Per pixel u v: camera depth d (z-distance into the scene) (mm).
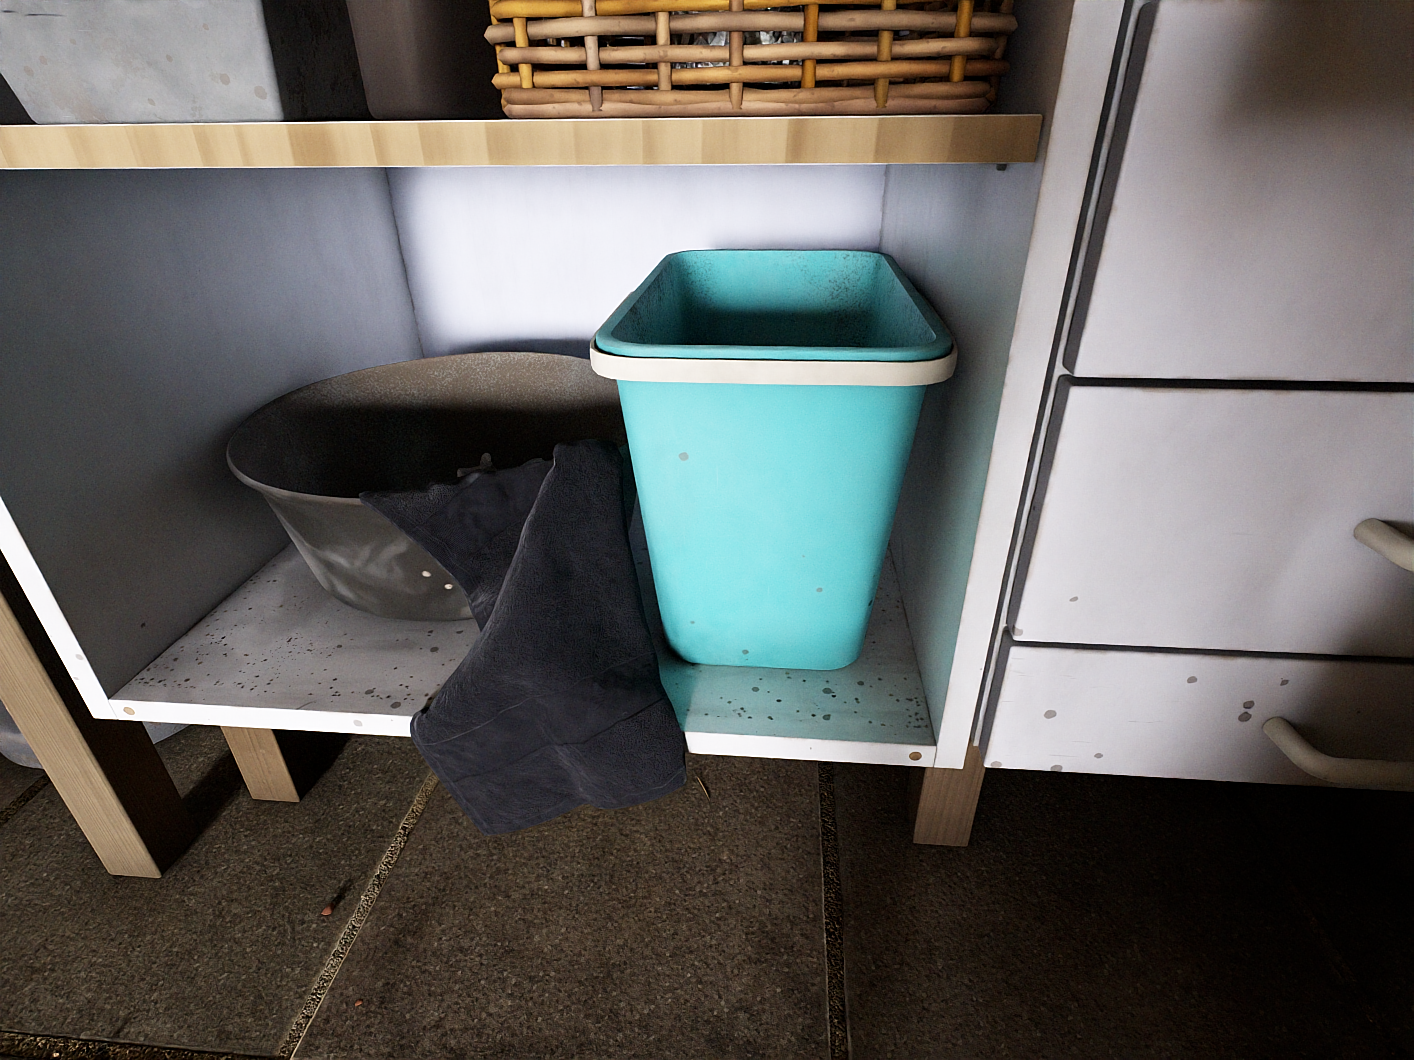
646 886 578
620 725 457
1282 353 326
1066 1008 497
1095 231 320
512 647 449
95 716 506
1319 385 339
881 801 648
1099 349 331
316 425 675
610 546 499
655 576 496
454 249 854
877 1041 480
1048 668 418
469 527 462
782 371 380
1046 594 395
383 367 733
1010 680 424
